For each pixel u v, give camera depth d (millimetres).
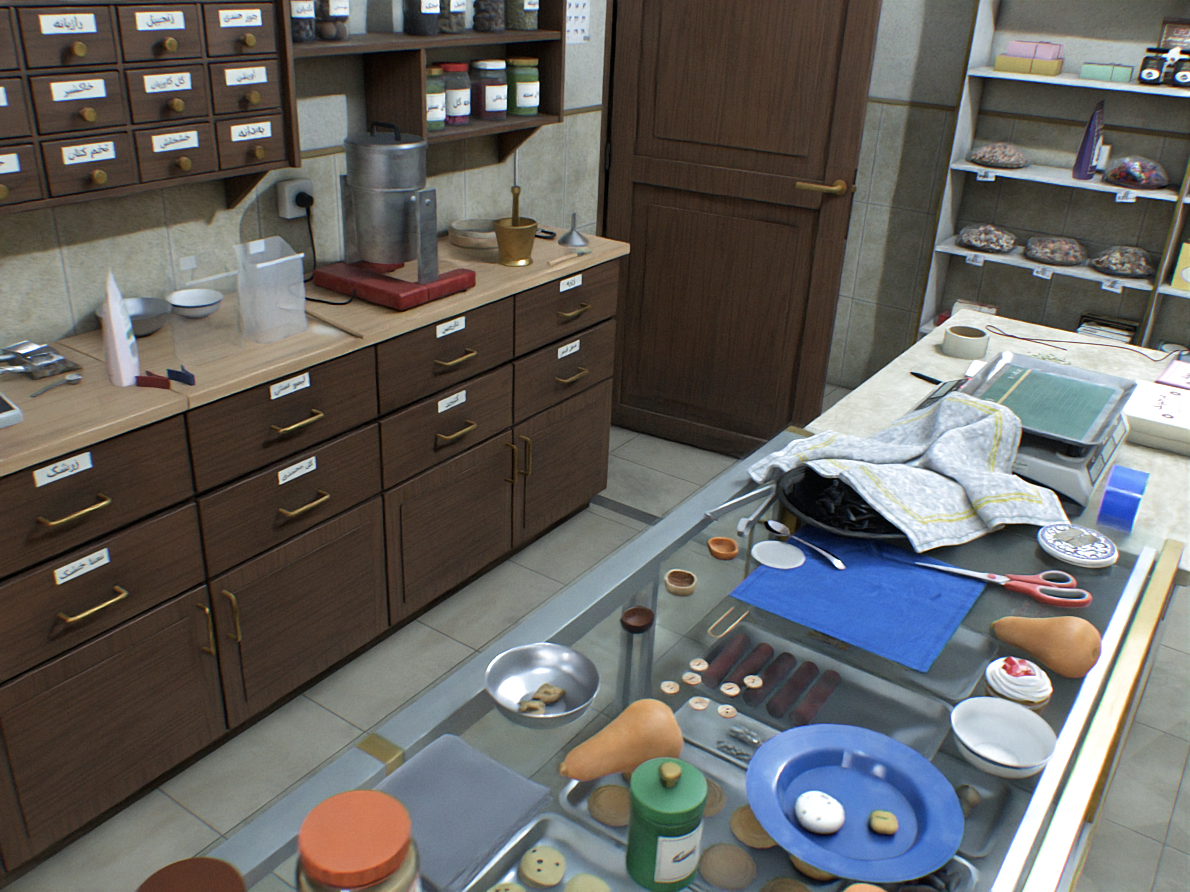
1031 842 976
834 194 3347
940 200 3816
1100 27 3551
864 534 1389
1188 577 1513
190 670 2177
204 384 2021
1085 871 2177
